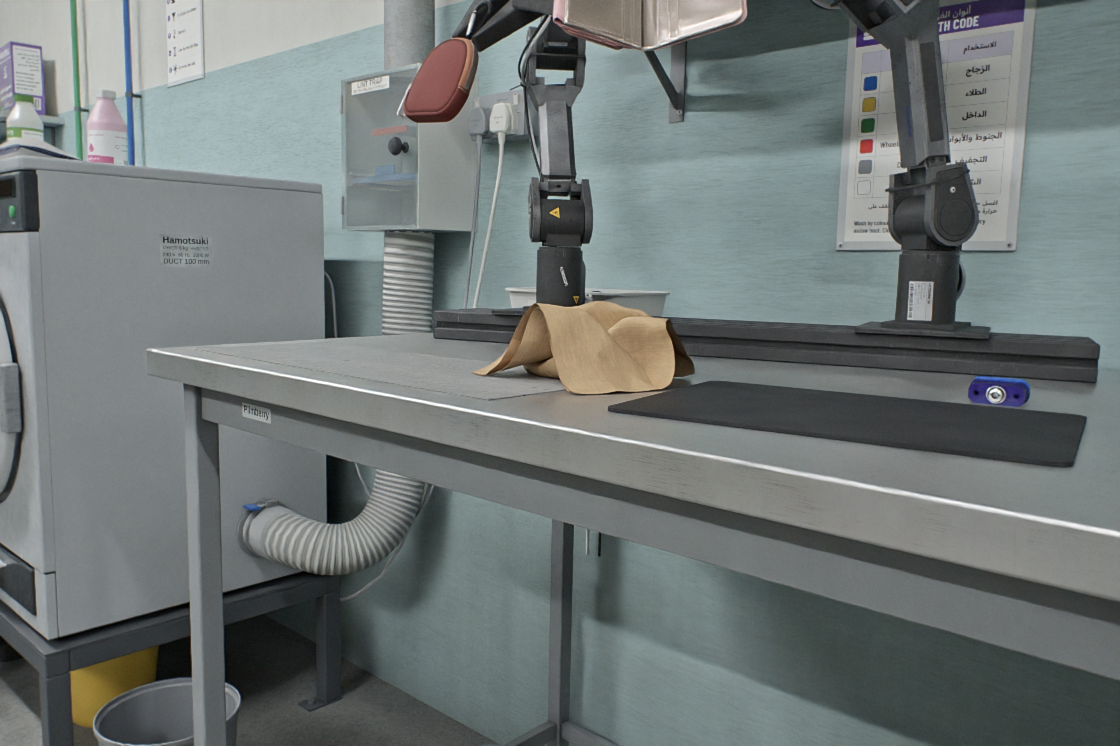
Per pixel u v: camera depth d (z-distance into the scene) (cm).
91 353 155.1
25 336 149.8
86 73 302.4
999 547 41.3
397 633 203.7
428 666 196.7
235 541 179.0
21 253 148.0
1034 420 64.5
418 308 175.0
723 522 56.0
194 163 254.0
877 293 121.4
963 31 111.0
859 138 121.1
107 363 157.3
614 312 89.8
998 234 110.0
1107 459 52.8
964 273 103.2
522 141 165.0
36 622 158.1
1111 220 102.1
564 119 127.8
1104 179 102.3
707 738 146.5
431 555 192.9
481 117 161.5
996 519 41.3
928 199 96.2
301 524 172.6
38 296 148.0
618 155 149.9
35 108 316.7
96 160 217.2
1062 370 90.9
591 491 63.4
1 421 152.6
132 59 276.8
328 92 206.2
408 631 200.8
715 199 137.7
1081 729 108.2
